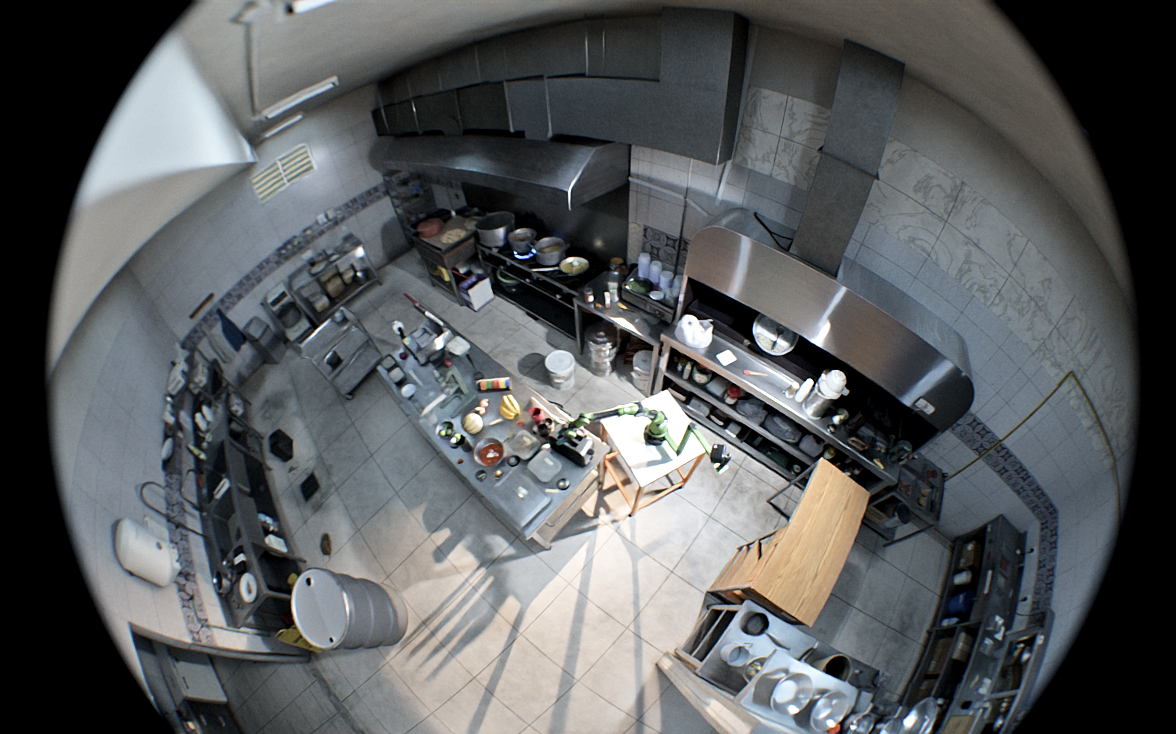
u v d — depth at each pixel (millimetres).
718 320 2865
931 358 1317
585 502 2636
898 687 1253
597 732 1586
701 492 2835
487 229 3676
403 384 2554
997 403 1236
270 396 3575
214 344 2984
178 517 1142
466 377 2581
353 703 1463
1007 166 505
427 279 4930
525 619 2204
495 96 2161
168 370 1860
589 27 1645
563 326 3975
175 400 1718
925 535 2195
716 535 2586
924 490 1802
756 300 2068
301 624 1316
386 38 873
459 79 2731
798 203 1790
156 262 1539
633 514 2661
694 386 2971
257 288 3449
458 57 2471
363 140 3696
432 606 2215
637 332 2886
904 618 1726
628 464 2131
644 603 2276
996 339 1100
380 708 1506
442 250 3727
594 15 1368
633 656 2005
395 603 2066
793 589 1461
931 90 640
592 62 1898
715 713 800
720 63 1140
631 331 2921
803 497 1801
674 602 2264
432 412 2386
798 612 1370
